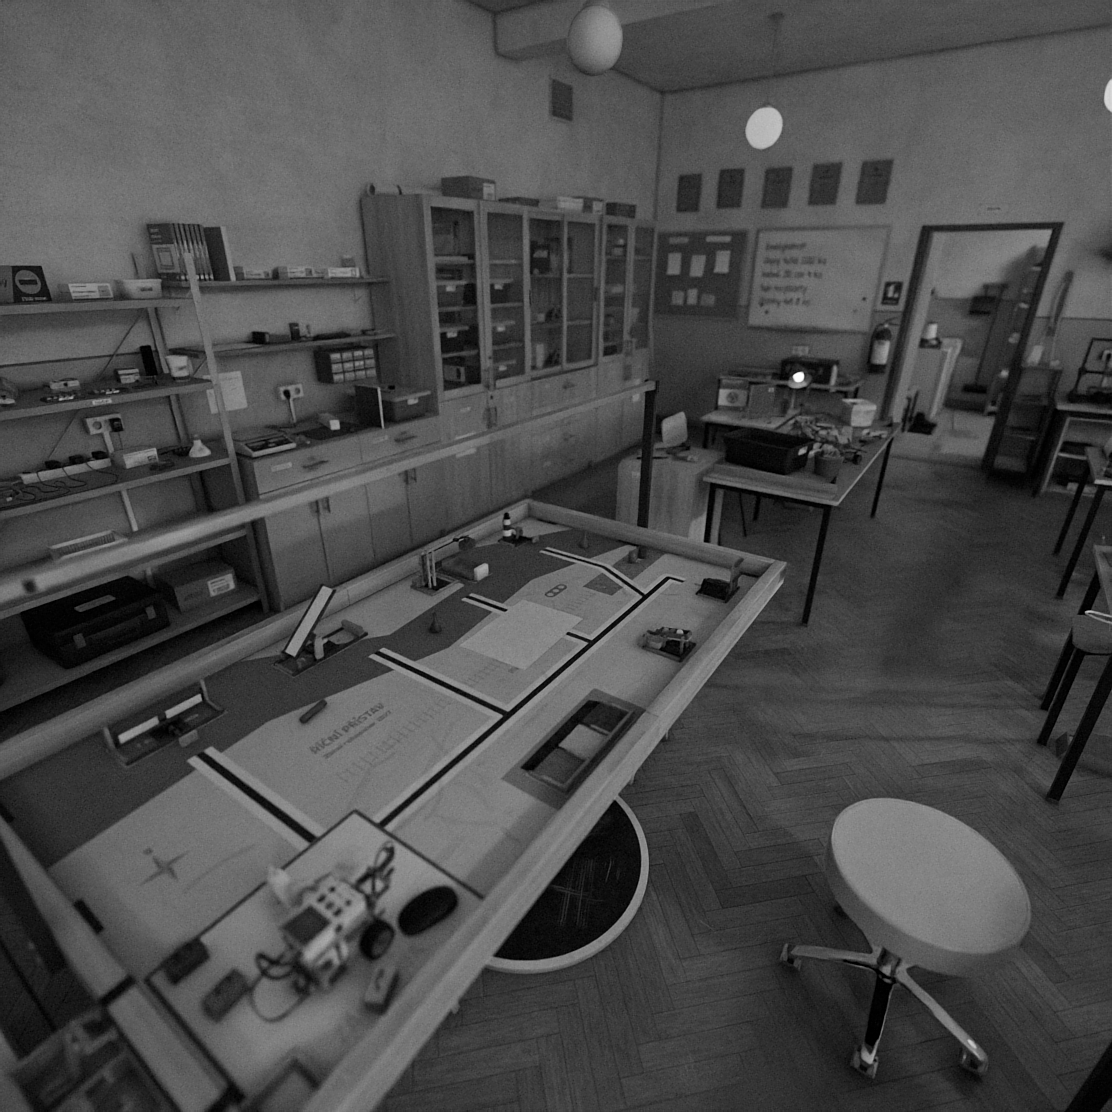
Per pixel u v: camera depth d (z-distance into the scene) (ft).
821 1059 4.957
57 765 4.682
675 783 7.588
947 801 7.343
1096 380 16.971
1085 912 6.088
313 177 11.613
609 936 5.801
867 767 7.837
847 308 19.677
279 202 11.211
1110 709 8.869
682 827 6.996
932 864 4.756
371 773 4.616
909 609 11.429
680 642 6.175
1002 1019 5.223
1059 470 17.804
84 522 9.919
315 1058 2.961
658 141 21.112
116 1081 2.885
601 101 18.069
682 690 5.200
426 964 3.155
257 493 10.269
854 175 18.425
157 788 4.479
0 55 7.901
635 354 19.756
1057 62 15.340
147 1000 2.996
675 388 23.892
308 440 10.869
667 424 13.412
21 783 4.520
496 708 5.293
